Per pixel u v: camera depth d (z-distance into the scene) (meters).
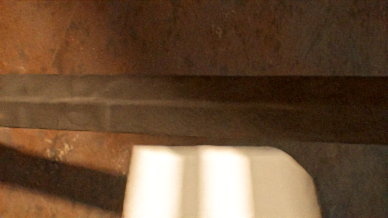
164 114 0.733
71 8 1.394
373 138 0.649
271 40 1.721
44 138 1.364
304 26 1.789
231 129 0.709
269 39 1.717
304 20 1.788
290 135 0.684
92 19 1.422
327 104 0.653
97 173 1.436
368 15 1.939
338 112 0.649
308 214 0.097
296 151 1.780
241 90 0.700
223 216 0.093
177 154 0.106
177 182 0.100
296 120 0.672
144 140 1.503
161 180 0.100
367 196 1.951
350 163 1.905
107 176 1.450
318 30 1.820
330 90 0.662
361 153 1.932
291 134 0.683
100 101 0.761
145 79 0.757
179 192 0.098
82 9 1.408
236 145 1.659
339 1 1.866
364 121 0.643
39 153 1.359
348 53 1.892
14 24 1.323
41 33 1.356
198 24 1.585
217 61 1.620
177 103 0.721
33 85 0.815
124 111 0.753
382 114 0.632
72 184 1.402
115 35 1.455
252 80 0.704
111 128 0.775
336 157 1.871
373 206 1.967
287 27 1.753
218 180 0.100
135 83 0.759
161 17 1.524
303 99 0.666
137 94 0.747
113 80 0.774
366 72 1.938
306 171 1.803
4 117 0.834
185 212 0.094
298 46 1.777
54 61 1.374
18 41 1.328
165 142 1.536
